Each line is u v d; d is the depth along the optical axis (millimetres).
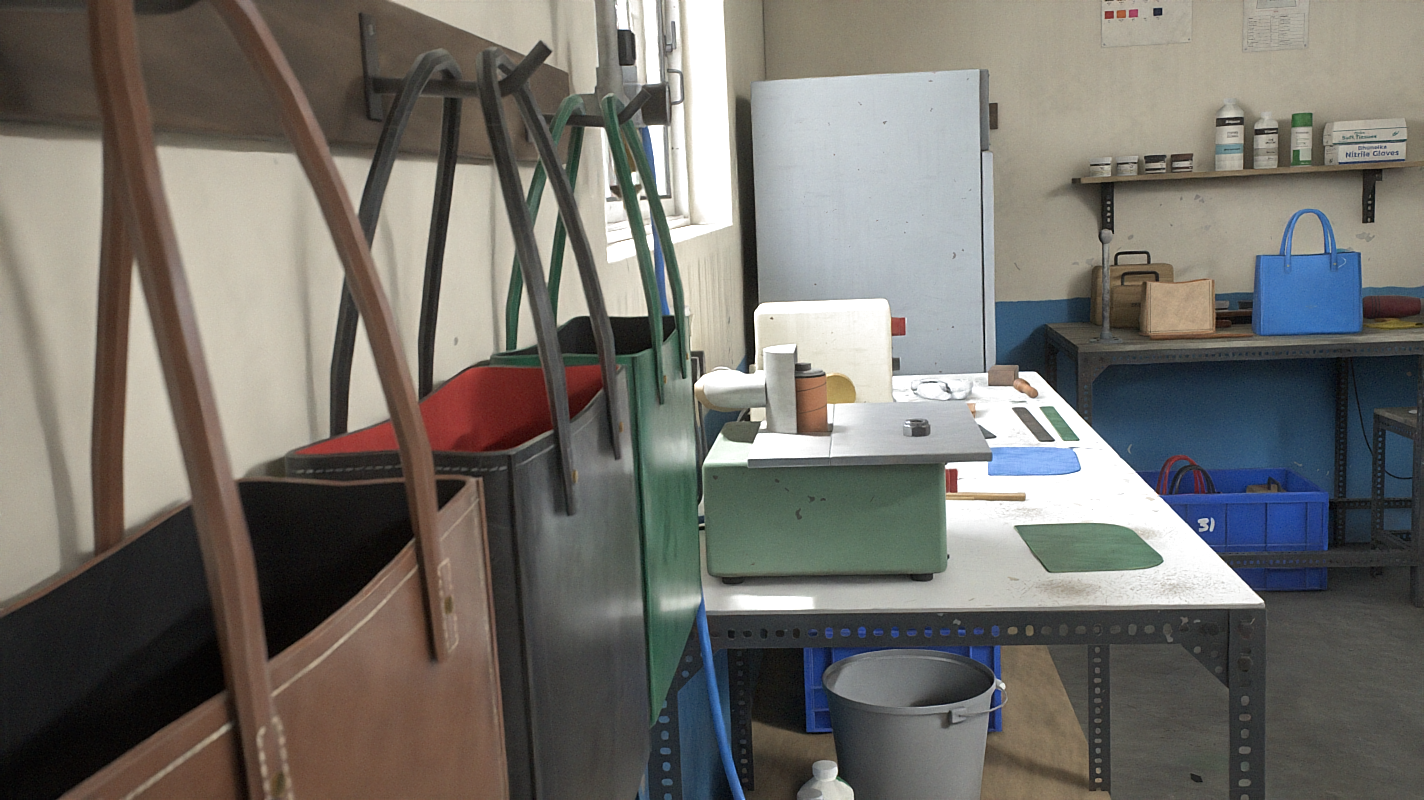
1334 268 4247
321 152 486
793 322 2505
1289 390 4974
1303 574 4478
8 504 499
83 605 507
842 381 2405
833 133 3575
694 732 2413
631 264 1887
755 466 1643
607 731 835
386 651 481
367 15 816
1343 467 4965
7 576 497
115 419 524
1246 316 4679
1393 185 4839
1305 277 4267
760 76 4721
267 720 369
